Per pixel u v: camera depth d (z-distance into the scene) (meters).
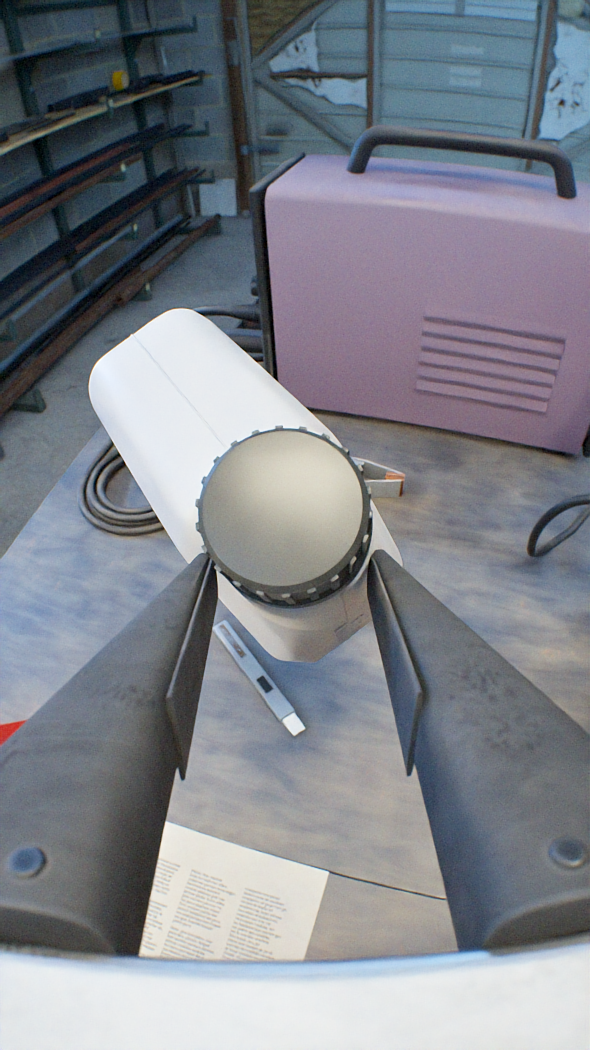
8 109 2.128
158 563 0.612
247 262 3.234
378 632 0.136
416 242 0.537
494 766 0.074
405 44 2.720
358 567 0.138
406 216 0.519
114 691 0.093
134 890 0.067
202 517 0.128
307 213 0.546
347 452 0.129
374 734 0.479
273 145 3.412
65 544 0.637
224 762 0.470
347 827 0.430
